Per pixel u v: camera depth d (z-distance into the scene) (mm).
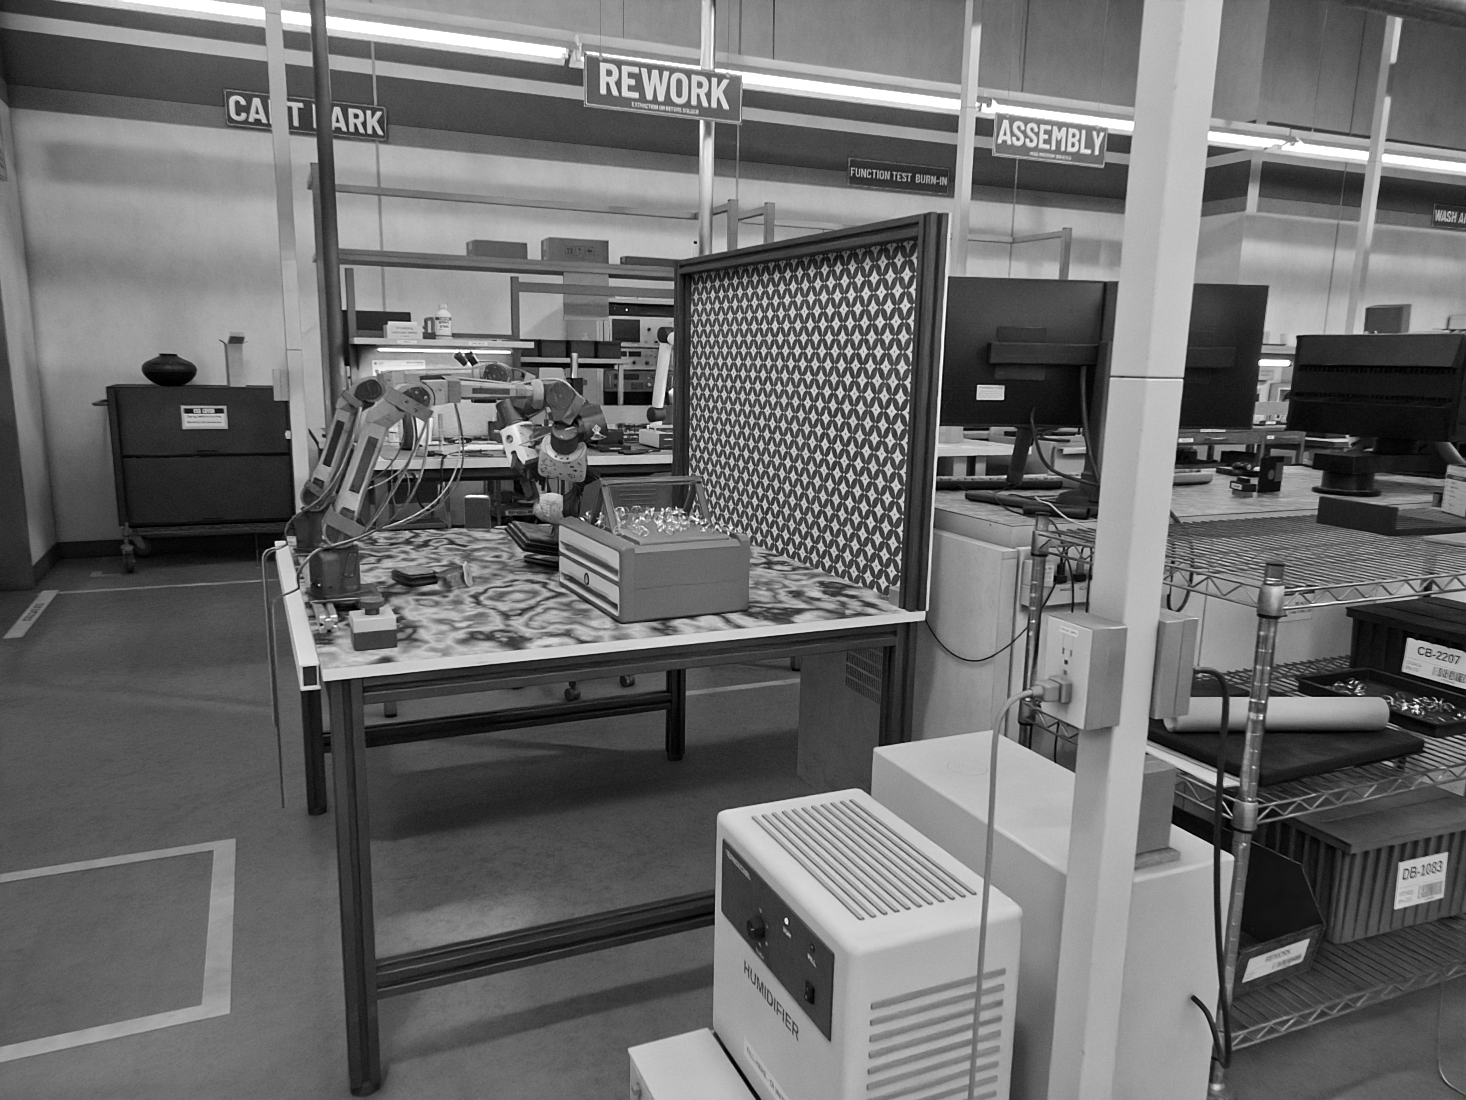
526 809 2982
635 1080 1615
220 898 2471
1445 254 9741
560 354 4536
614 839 2809
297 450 4077
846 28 7669
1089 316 2258
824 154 7779
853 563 2369
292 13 4834
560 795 3080
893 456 2196
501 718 3088
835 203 7888
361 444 1968
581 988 2150
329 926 2362
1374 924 1944
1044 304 2230
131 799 2999
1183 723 1763
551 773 3239
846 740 2642
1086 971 1279
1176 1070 1501
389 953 2261
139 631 4743
